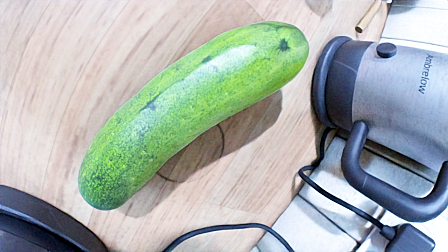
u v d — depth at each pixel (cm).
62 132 8.8
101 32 8.1
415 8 16.0
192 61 8.1
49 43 6.7
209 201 16.3
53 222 8.6
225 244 20.3
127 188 8.4
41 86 7.3
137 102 8.0
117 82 9.6
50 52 7.0
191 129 8.7
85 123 9.4
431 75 7.1
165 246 16.1
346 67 13.1
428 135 7.8
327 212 18.6
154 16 9.1
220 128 13.9
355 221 15.7
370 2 17.3
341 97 14.1
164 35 9.8
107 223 12.4
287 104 16.2
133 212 13.1
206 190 15.6
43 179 8.9
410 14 16.8
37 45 6.4
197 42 10.8
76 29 7.3
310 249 17.9
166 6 9.1
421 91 7.8
